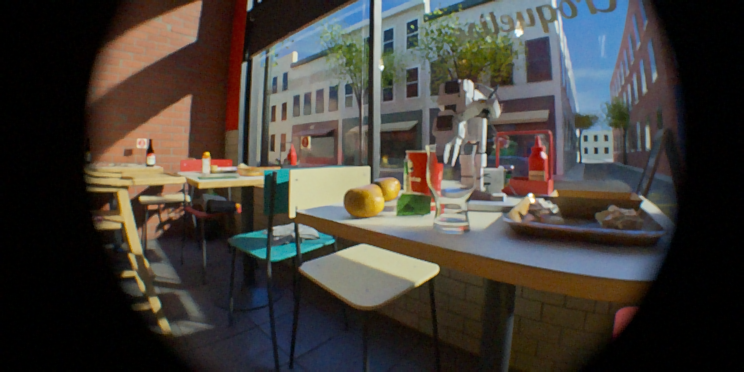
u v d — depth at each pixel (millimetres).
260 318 1258
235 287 1511
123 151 2098
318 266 931
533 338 882
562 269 266
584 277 248
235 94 2711
